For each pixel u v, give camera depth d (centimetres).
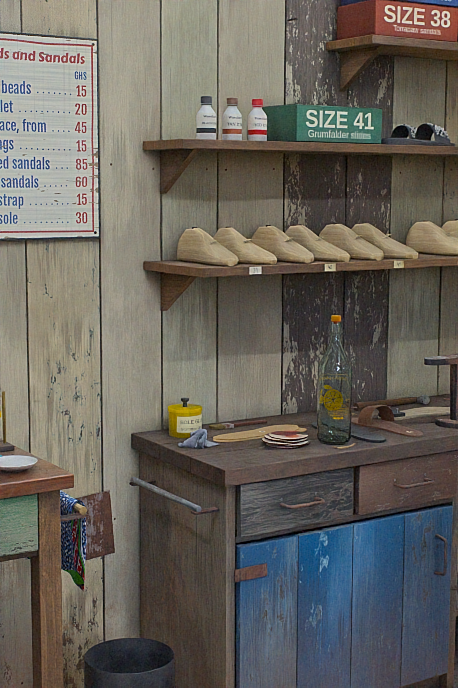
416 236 331.6
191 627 281.2
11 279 275.1
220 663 270.7
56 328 282.9
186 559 281.0
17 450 259.4
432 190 343.0
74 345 286.0
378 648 291.5
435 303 348.9
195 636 279.9
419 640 298.9
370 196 330.6
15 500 233.2
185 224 298.8
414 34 308.9
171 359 301.3
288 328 320.4
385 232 335.1
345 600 283.7
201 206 300.8
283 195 314.8
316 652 280.6
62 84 274.8
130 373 295.3
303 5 310.6
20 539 234.8
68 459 288.8
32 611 243.7
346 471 279.1
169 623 290.6
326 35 315.8
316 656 280.8
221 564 267.2
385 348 340.2
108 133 284.2
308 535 275.1
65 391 286.2
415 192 339.6
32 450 283.2
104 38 280.7
